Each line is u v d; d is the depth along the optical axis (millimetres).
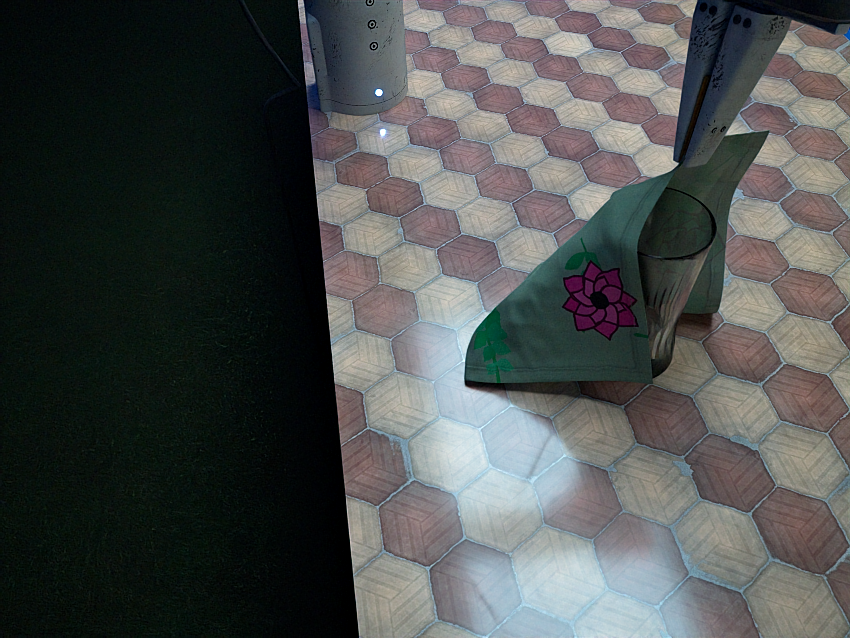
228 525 1296
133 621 1192
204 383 1500
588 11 870
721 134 429
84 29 2595
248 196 1884
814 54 792
